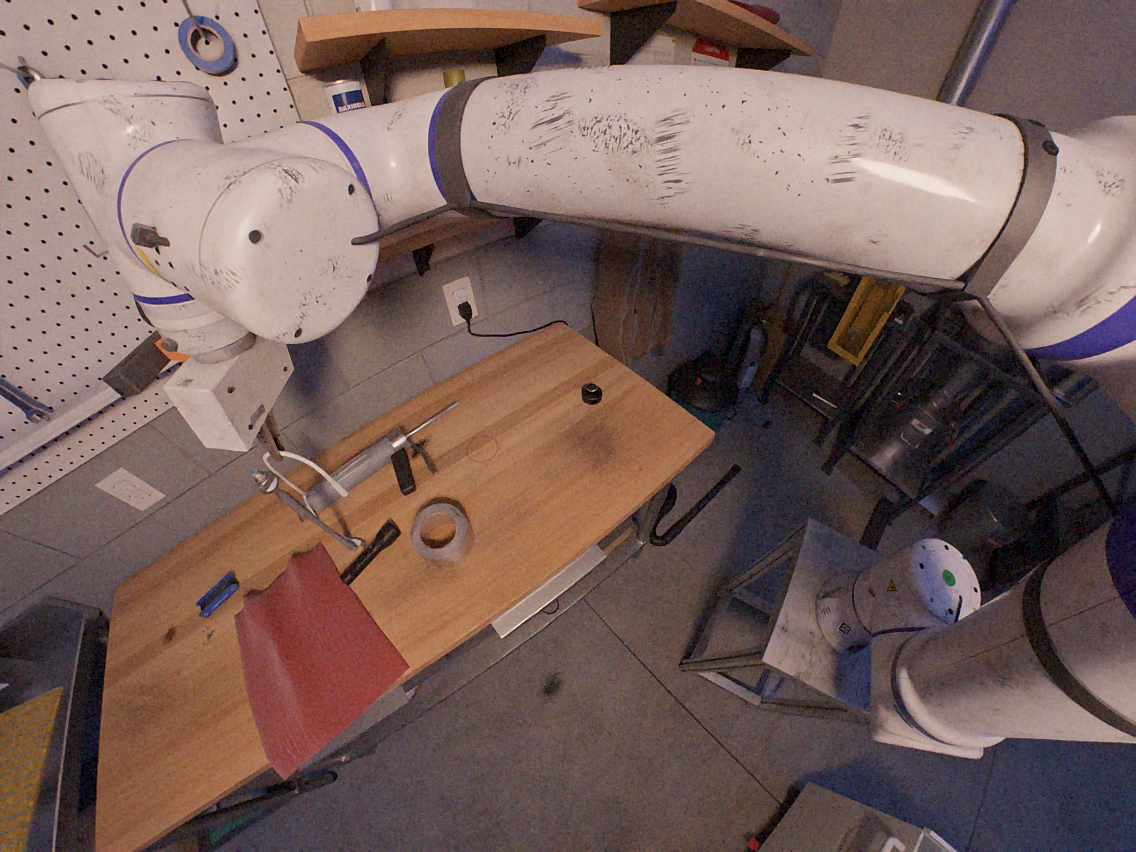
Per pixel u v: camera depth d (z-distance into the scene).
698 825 0.779
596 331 1.150
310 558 0.585
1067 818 0.527
